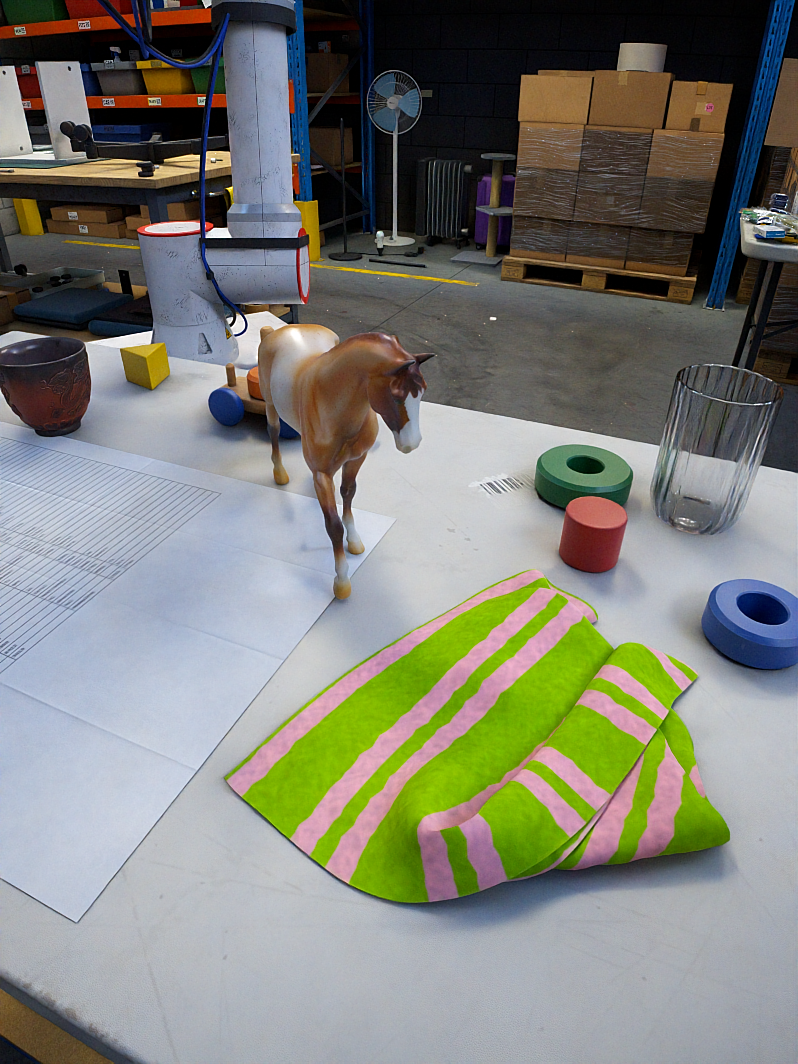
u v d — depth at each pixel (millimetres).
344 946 234
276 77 915
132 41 5719
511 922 242
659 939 236
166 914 242
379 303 3872
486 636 347
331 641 364
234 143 950
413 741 307
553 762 284
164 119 6003
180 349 1068
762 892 250
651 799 269
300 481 505
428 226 5129
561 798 270
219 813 278
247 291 1030
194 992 220
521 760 299
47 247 5198
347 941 236
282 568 416
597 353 3224
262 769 294
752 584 373
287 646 360
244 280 1015
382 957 232
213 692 332
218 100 4419
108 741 306
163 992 220
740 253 4616
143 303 2825
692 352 3269
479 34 4702
